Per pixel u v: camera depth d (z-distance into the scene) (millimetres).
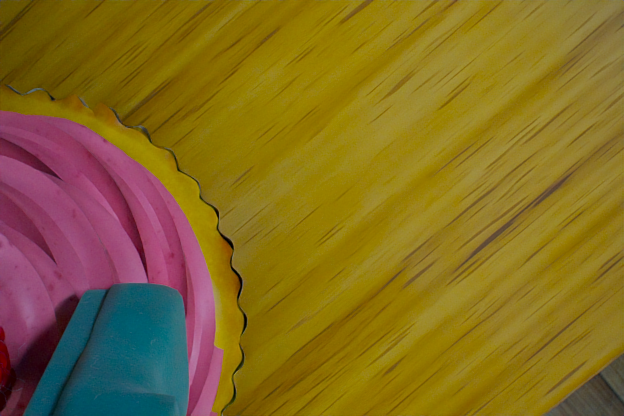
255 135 218
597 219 212
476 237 214
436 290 215
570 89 212
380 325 216
